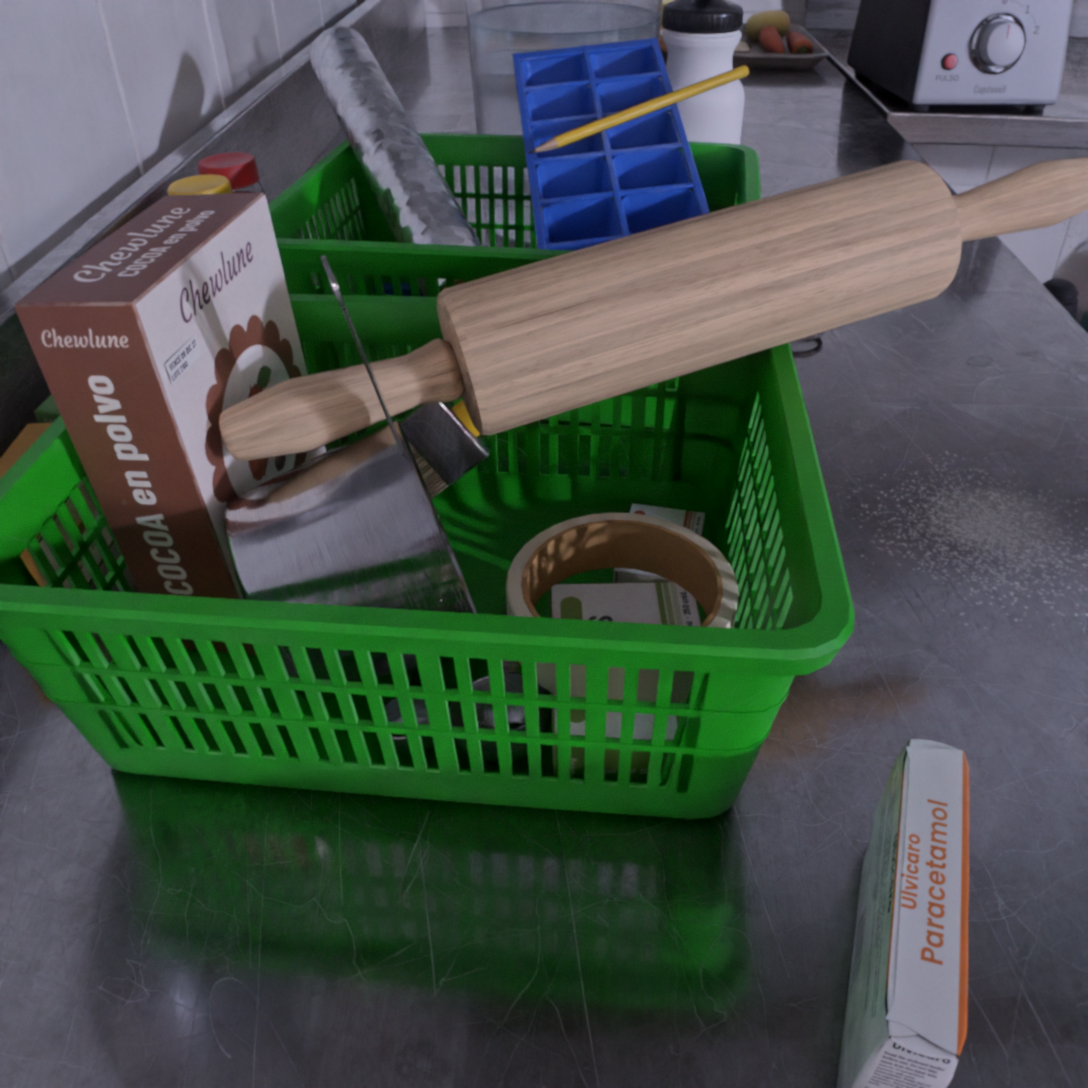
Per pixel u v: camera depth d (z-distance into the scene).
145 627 0.270
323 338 0.442
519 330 0.334
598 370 0.346
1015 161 1.751
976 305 0.686
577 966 0.299
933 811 0.271
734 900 0.316
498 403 0.342
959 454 0.529
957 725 0.374
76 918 0.312
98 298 0.302
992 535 0.470
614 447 0.460
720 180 0.635
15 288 0.494
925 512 0.486
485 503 0.484
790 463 0.324
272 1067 0.274
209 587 0.378
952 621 0.421
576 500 0.479
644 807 0.333
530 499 0.481
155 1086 0.269
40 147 0.556
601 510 0.479
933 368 0.609
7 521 0.314
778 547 0.333
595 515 0.386
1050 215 0.385
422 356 0.350
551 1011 0.287
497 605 0.429
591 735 0.302
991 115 1.131
